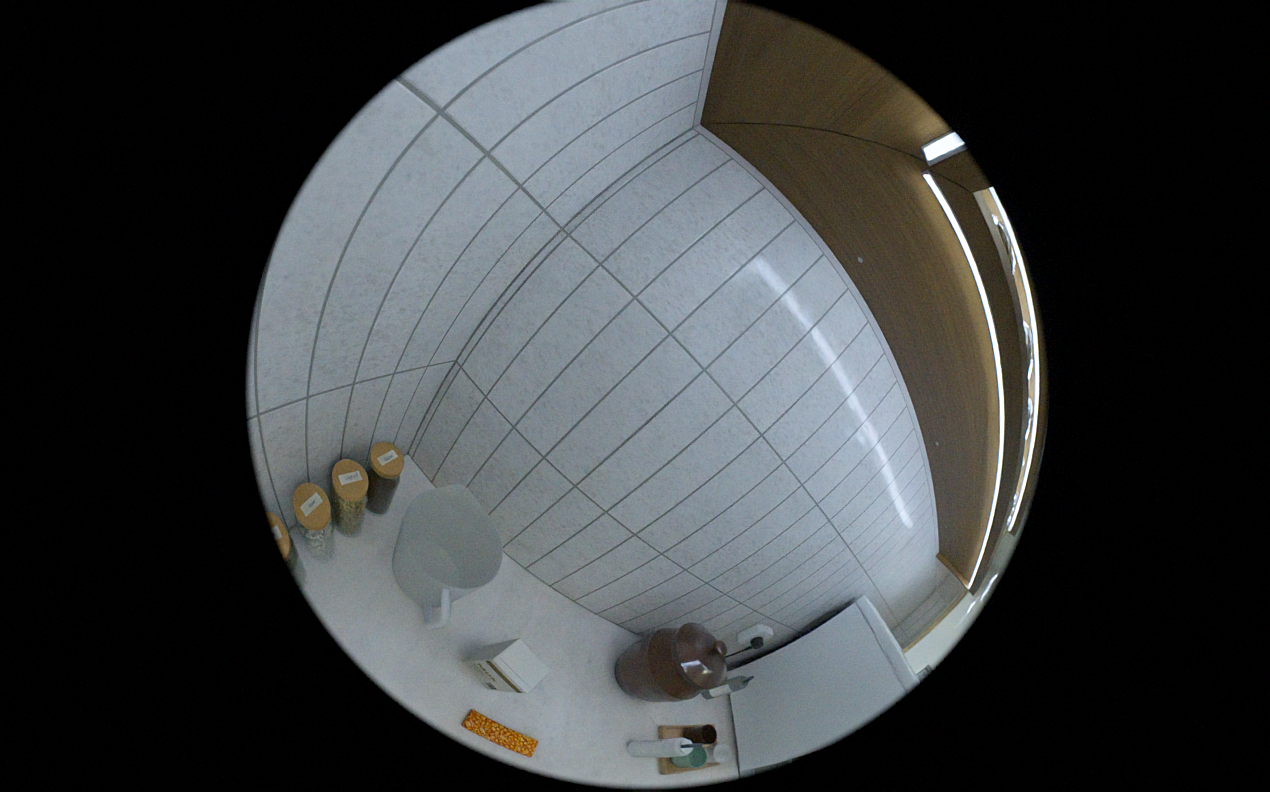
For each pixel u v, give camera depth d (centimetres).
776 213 32.2
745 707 35.6
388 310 17.6
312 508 11.5
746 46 10.2
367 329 16.2
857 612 41.3
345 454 21.4
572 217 33.2
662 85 17.0
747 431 39.0
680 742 17.4
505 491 42.6
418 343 25.9
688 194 32.2
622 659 37.8
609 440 39.9
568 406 39.0
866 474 40.4
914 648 82.2
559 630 39.4
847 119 11.9
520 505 43.1
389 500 28.8
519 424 39.8
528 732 14.4
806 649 42.8
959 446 26.2
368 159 5.6
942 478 35.5
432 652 17.8
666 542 43.7
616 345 37.0
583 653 37.6
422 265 18.0
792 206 31.7
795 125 17.8
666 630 42.1
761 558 44.4
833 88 9.5
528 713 18.3
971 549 25.8
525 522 43.9
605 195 32.5
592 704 26.6
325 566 12.5
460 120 8.9
